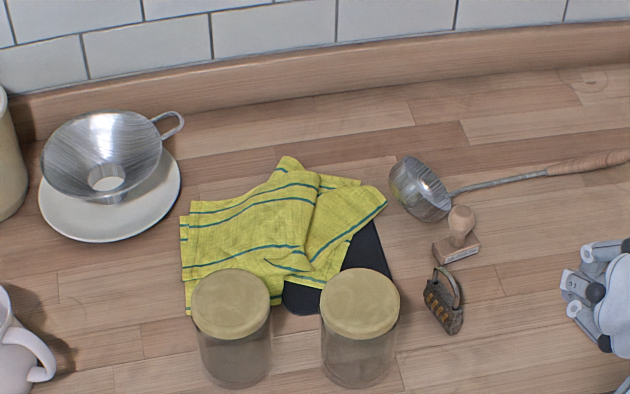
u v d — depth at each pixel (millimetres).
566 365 1009
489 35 1187
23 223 1092
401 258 1077
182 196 1118
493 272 1071
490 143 1178
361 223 1085
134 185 1029
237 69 1145
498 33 1190
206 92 1165
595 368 1008
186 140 1166
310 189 1077
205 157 1152
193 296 913
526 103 1220
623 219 1120
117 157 1101
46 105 1117
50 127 1149
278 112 1196
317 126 1184
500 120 1201
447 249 1060
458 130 1188
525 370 1004
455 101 1216
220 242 1064
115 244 1078
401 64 1198
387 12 1135
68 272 1055
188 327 1021
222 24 1095
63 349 1002
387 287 925
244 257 1029
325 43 1156
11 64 1065
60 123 1148
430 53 1191
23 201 1106
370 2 1116
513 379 998
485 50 1206
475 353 1013
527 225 1109
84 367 991
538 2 1166
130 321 1023
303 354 1007
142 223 1081
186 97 1164
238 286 921
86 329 1016
